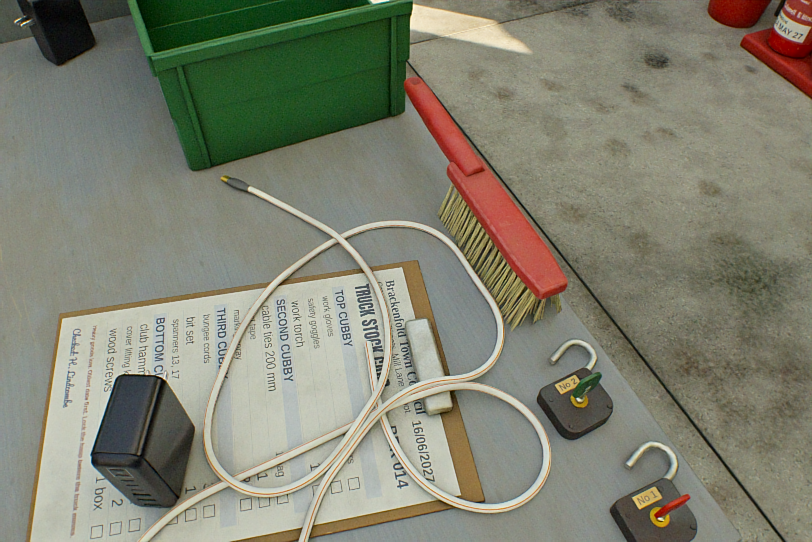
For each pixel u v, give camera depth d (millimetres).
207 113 590
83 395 474
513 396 487
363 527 423
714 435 1338
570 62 2206
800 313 1546
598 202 1772
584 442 465
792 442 1330
